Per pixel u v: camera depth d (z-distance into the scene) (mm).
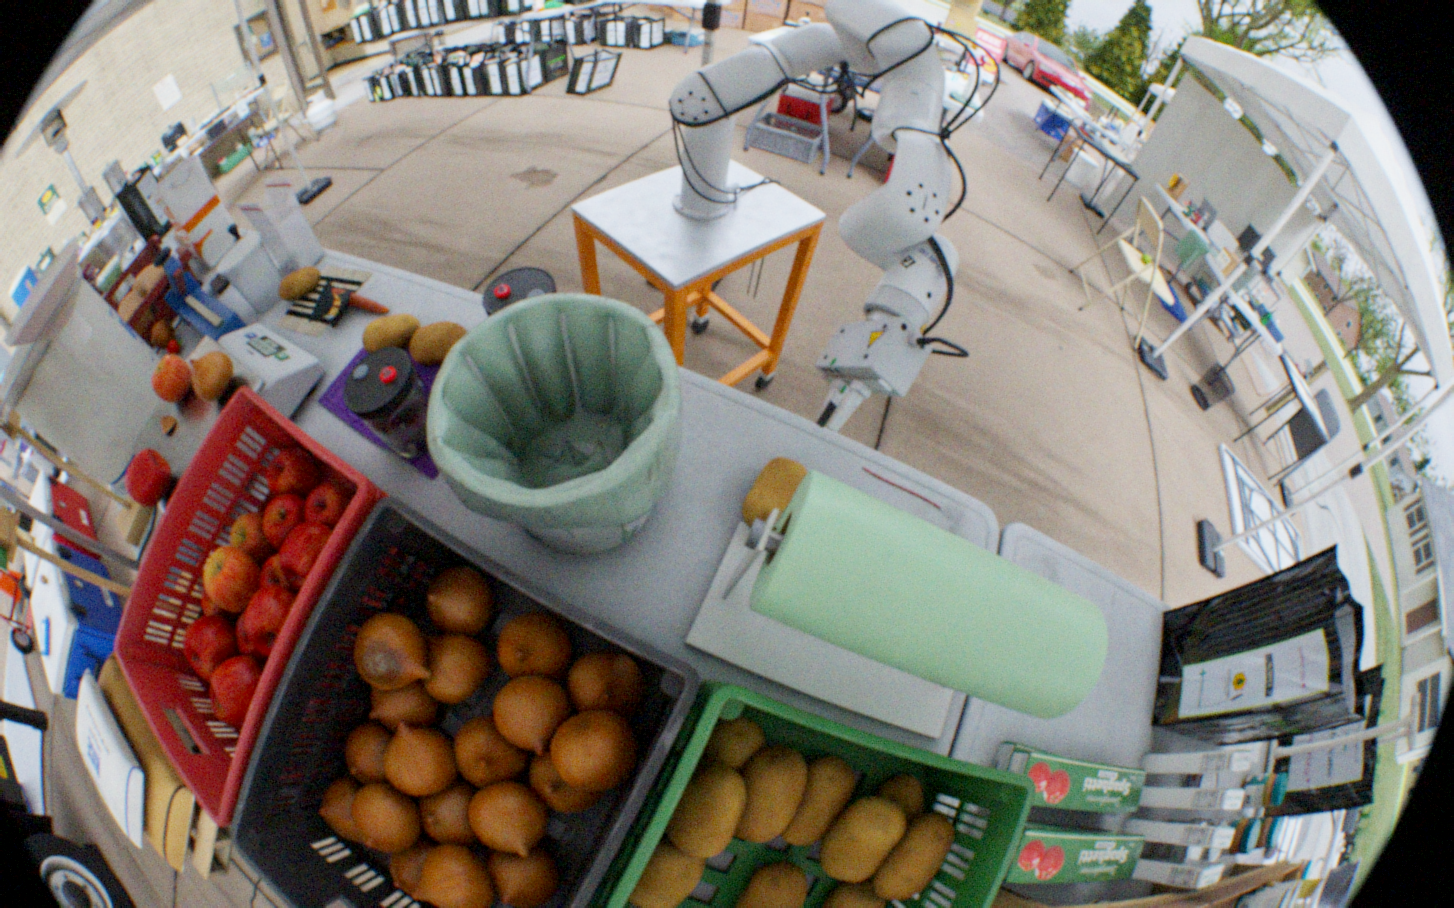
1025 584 252
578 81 2505
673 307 799
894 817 307
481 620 401
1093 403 1689
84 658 491
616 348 429
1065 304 2009
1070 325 1926
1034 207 2562
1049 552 534
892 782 364
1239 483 1592
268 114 2779
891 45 347
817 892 337
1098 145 2079
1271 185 1241
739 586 481
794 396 1509
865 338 462
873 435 1472
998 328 1804
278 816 228
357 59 4251
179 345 560
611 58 2409
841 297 1752
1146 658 468
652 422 472
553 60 2639
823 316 1690
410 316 562
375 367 425
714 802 298
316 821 274
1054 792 338
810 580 251
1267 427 2047
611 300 1637
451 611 381
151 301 505
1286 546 1477
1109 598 508
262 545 386
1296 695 176
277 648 255
